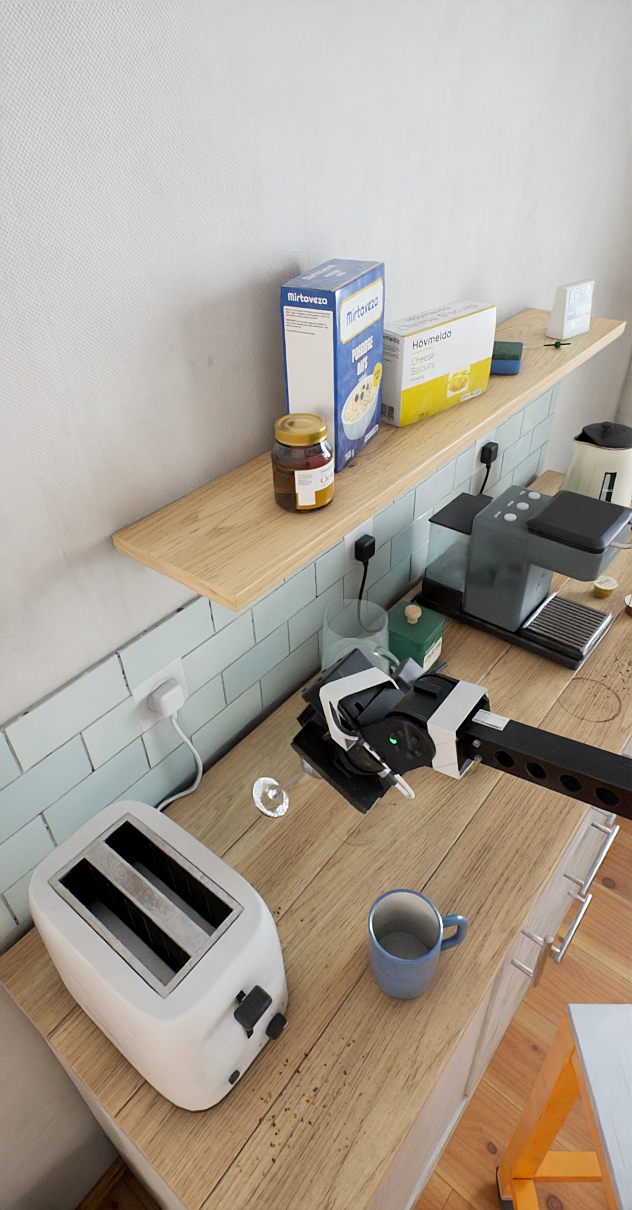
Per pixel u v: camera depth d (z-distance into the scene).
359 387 0.843
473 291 1.191
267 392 0.877
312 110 0.768
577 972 1.655
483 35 0.953
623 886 1.817
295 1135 0.707
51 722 0.790
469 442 0.955
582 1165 1.214
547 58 1.099
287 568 0.719
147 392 0.731
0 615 0.694
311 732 0.757
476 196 1.088
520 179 1.174
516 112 1.088
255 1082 0.743
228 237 0.740
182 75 0.635
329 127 0.796
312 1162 0.690
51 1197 1.220
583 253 1.498
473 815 0.986
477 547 1.192
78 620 0.774
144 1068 0.703
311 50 0.737
